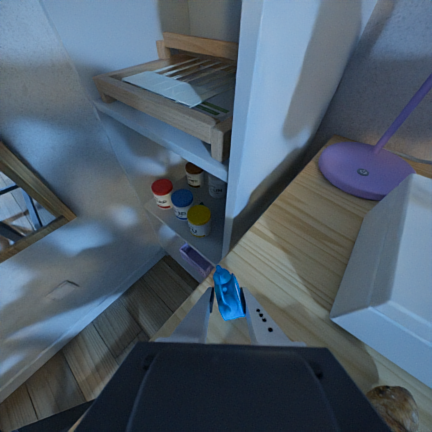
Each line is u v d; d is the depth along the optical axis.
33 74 0.331
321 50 0.210
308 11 0.151
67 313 0.712
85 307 0.773
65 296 0.651
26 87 0.332
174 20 0.433
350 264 0.206
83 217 0.551
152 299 0.894
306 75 0.215
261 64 0.141
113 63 0.389
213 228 0.606
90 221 0.576
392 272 0.132
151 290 0.920
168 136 0.299
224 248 0.395
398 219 0.166
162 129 0.313
